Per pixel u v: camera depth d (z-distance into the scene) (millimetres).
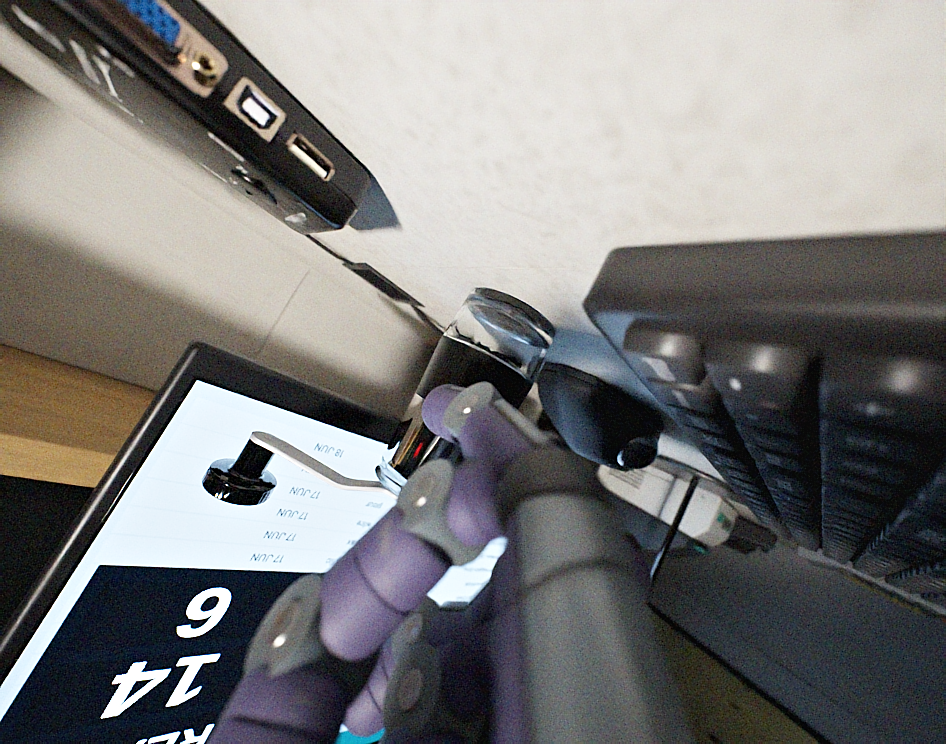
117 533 179
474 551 81
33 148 288
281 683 65
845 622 647
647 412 239
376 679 103
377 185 130
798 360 65
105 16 76
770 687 664
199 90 88
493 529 72
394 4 61
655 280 77
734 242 69
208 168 132
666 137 59
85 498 1363
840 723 597
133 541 184
